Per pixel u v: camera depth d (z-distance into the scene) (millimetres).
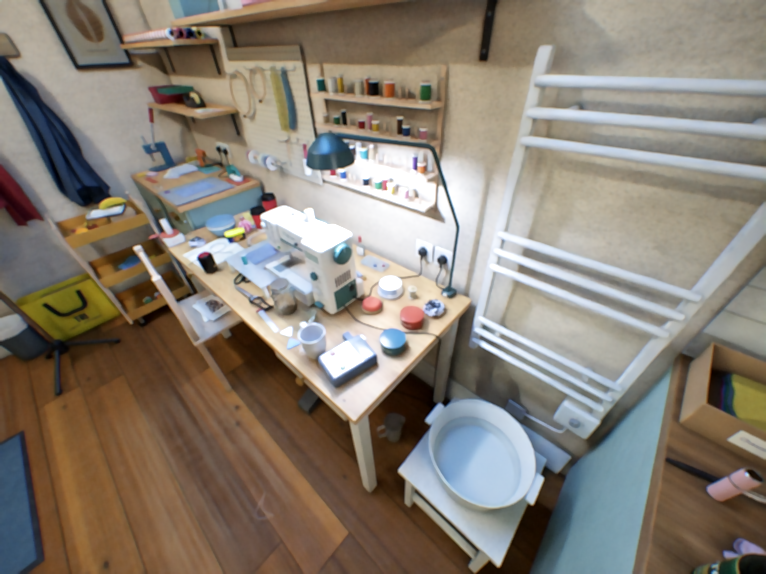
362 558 1171
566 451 1275
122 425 1627
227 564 1173
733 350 682
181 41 1385
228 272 1384
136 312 2110
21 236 1871
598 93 654
